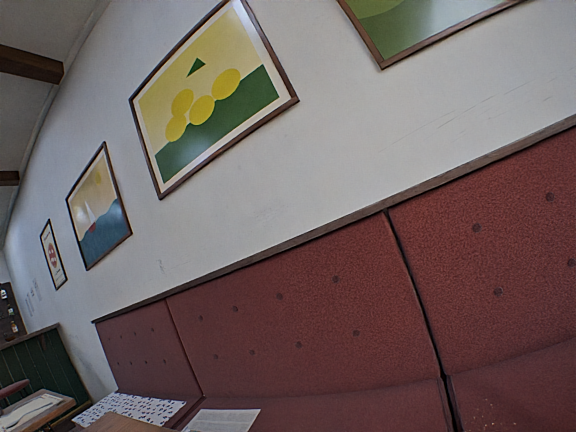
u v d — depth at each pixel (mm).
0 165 1810
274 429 670
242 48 810
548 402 340
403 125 648
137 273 1258
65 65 1348
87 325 1735
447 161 614
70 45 1269
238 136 852
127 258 1281
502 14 474
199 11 868
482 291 540
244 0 762
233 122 868
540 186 463
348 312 704
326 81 716
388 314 653
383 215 650
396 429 496
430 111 611
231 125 873
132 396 1264
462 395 492
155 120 1037
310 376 772
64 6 1011
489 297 532
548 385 373
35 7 910
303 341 775
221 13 823
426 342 608
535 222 474
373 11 615
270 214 863
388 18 603
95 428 463
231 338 912
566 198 435
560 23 409
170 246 1104
